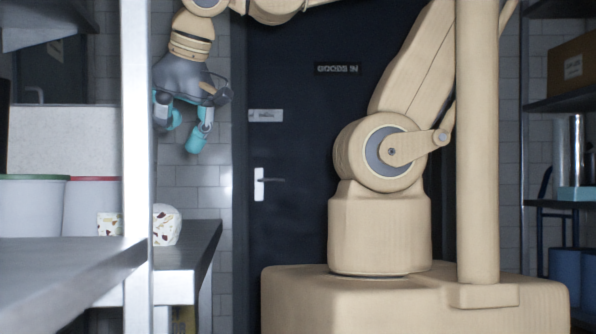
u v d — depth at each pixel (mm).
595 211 3566
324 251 3803
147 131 780
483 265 951
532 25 3651
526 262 2969
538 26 3653
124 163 778
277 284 1167
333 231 1113
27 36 2150
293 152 3792
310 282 1059
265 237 3785
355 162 1078
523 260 2969
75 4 1901
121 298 835
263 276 1244
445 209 3622
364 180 1082
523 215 2968
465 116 958
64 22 2072
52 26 2123
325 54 3801
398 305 955
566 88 2749
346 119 3808
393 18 3822
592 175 2611
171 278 839
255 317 3782
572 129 2763
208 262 1214
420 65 1115
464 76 959
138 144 779
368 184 1083
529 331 1008
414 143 1082
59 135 1507
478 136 951
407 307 958
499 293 951
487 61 951
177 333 3494
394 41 3822
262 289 1249
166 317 863
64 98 2910
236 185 3561
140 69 779
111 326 3533
